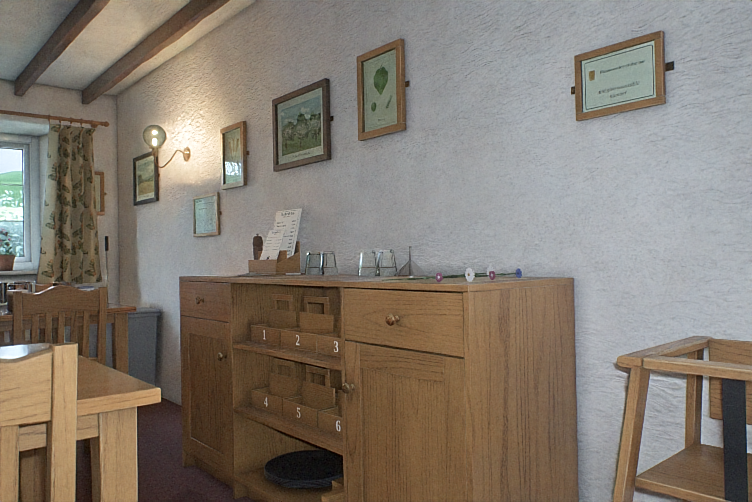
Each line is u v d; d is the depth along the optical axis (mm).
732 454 1028
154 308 4251
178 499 2414
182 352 2782
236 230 3356
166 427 3464
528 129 1881
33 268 4817
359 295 1783
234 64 3361
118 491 988
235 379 2413
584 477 1746
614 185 1666
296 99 2859
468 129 2067
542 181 1844
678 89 1530
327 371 2178
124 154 4787
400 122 2290
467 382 1466
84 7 3051
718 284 1466
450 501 1513
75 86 4647
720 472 1166
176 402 4040
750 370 979
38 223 4846
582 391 1745
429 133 2210
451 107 2124
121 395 965
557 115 1801
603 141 1689
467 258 2073
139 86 4516
